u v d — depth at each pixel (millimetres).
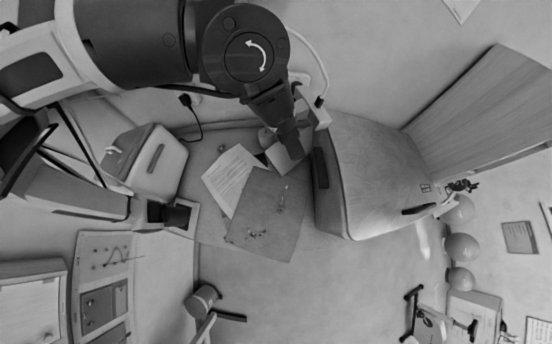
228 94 64
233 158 380
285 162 302
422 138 260
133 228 99
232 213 304
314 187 326
